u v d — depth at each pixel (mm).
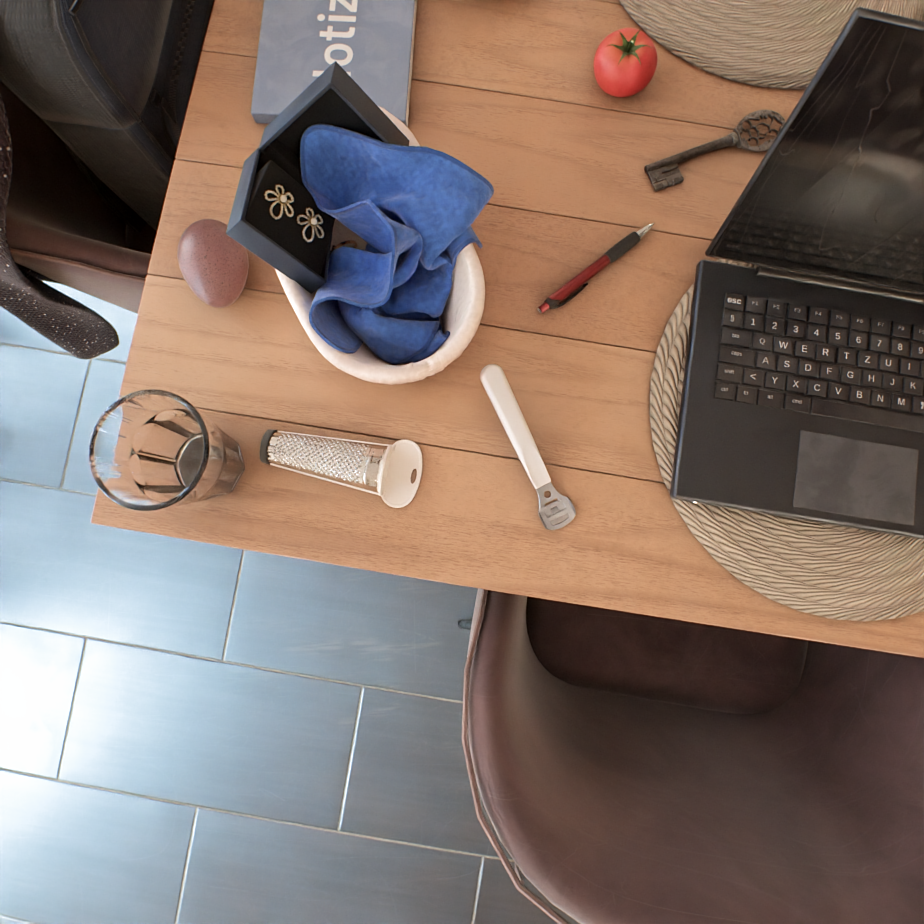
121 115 553
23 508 1280
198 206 555
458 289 479
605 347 542
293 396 536
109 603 1259
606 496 528
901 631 517
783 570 518
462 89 569
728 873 511
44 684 1240
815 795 631
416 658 1251
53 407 1304
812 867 532
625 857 508
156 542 1274
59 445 1295
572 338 544
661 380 536
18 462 1290
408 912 1197
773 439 515
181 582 1265
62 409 1303
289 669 1247
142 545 1273
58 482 1286
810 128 395
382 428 533
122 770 1223
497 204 557
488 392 503
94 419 1301
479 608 595
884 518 508
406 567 521
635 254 552
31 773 1221
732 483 511
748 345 522
